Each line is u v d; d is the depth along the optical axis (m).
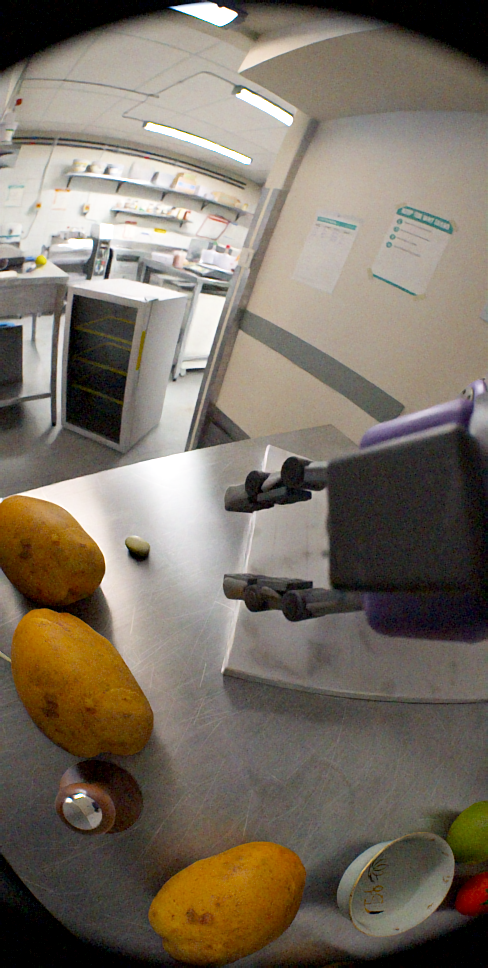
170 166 2.981
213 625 0.278
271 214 1.040
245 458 0.487
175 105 1.368
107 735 0.138
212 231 4.209
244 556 0.350
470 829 0.123
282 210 1.044
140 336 1.338
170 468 0.418
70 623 0.180
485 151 0.429
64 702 0.135
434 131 0.497
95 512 0.326
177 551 0.326
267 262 1.188
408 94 0.405
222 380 1.573
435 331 0.822
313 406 1.237
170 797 0.156
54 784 0.132
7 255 1.240
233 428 1.607
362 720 0.240
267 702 0.236
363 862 0.111
